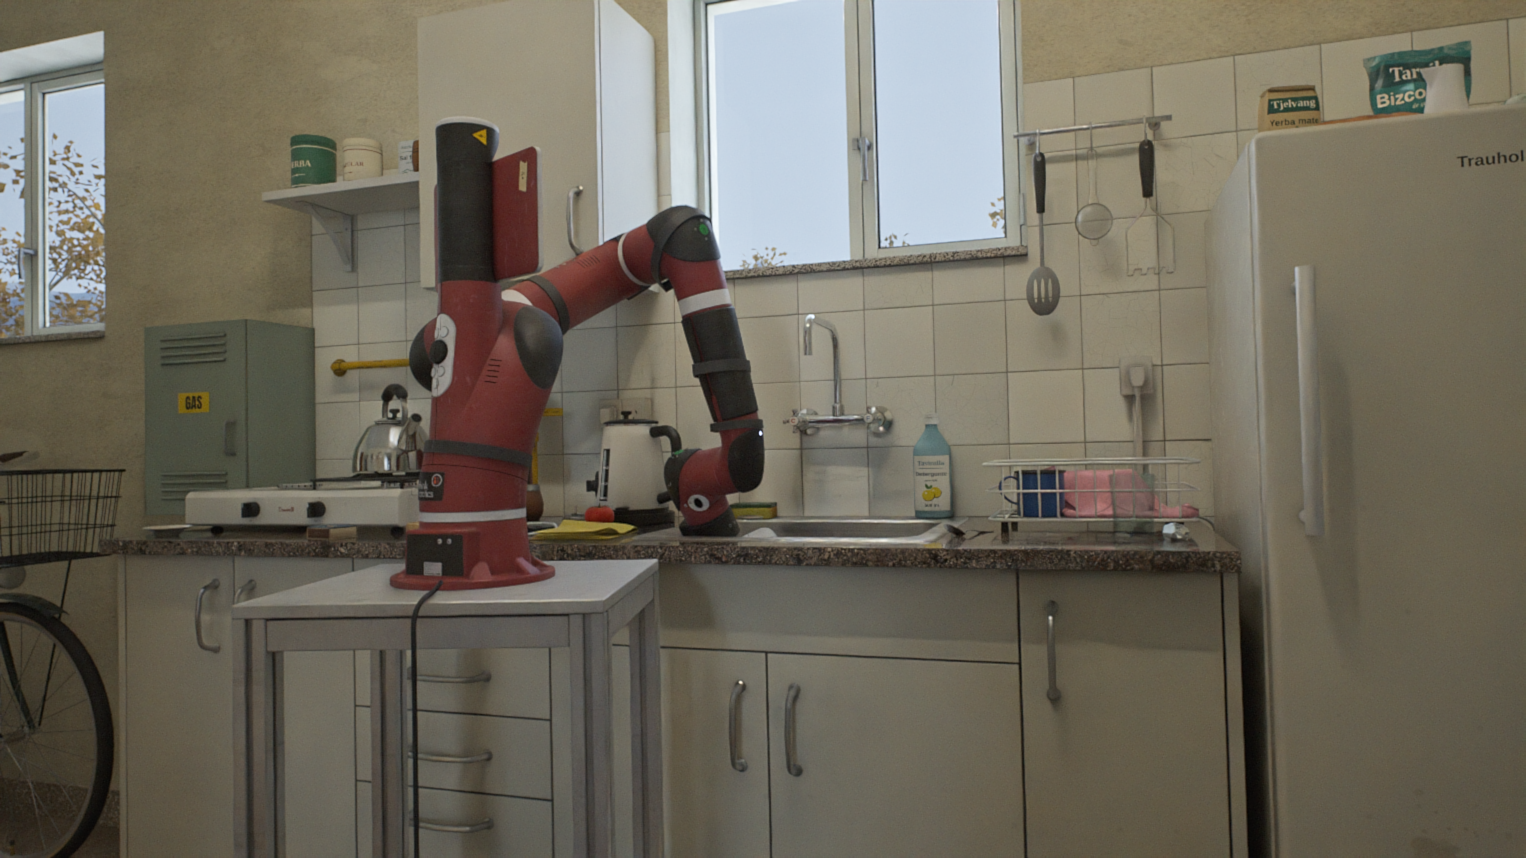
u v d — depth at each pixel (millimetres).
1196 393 1905
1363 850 1245
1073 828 1421
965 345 2047
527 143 2041
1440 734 1221
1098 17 1974
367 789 1813
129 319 2791
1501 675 1202
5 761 2917
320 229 2583
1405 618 1235
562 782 1685
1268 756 1342
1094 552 1381
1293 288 1264
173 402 2435
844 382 2127
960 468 2046
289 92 2623
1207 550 1339
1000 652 1458
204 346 2406
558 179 2016
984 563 1428
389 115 2519
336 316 2561
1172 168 1926
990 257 2023
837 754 1533
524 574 1243
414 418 2080
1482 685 1208
